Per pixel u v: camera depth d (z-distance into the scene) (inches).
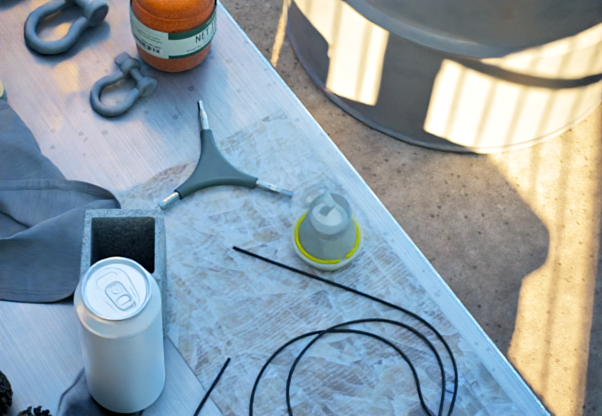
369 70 91.51
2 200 50.63
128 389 45.77
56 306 49.55
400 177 94.17
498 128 93.41
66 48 54.62
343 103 96.13
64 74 54.46
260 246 51.22
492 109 91.38
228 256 50.93
